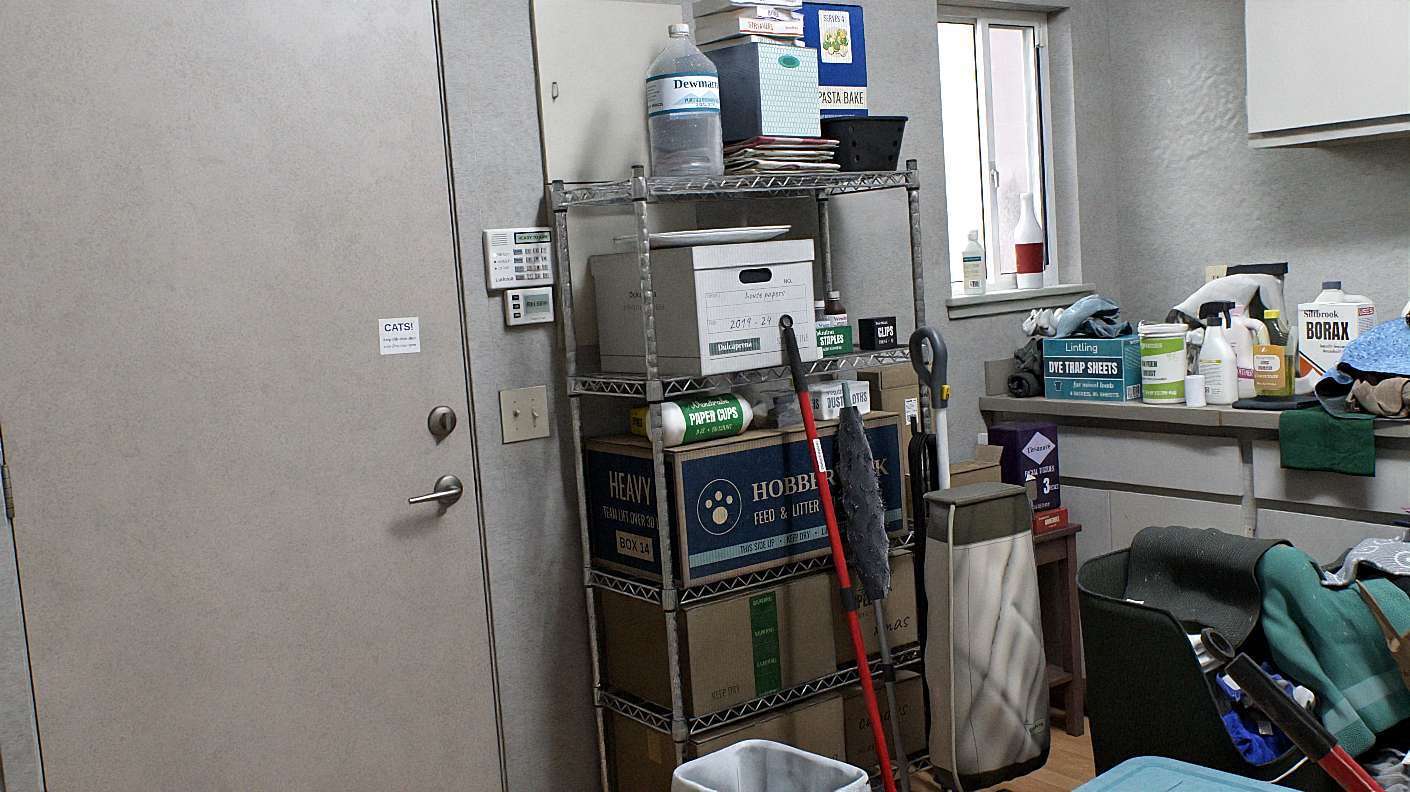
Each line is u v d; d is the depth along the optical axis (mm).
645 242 2682
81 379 2436
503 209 2919
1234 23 3765
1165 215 4018
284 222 2642
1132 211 4110
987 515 2744
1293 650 2471
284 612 2673
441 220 2837
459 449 2883
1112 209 4144
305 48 2653
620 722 3047
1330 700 2398
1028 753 2786
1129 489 3499
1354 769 1048
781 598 2922
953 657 2733
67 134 2407
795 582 2951
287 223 2646
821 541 2962
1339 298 3428
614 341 2988
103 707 2481
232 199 2581
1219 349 3272
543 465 3003
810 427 2820
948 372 3749
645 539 2855
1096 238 4104
